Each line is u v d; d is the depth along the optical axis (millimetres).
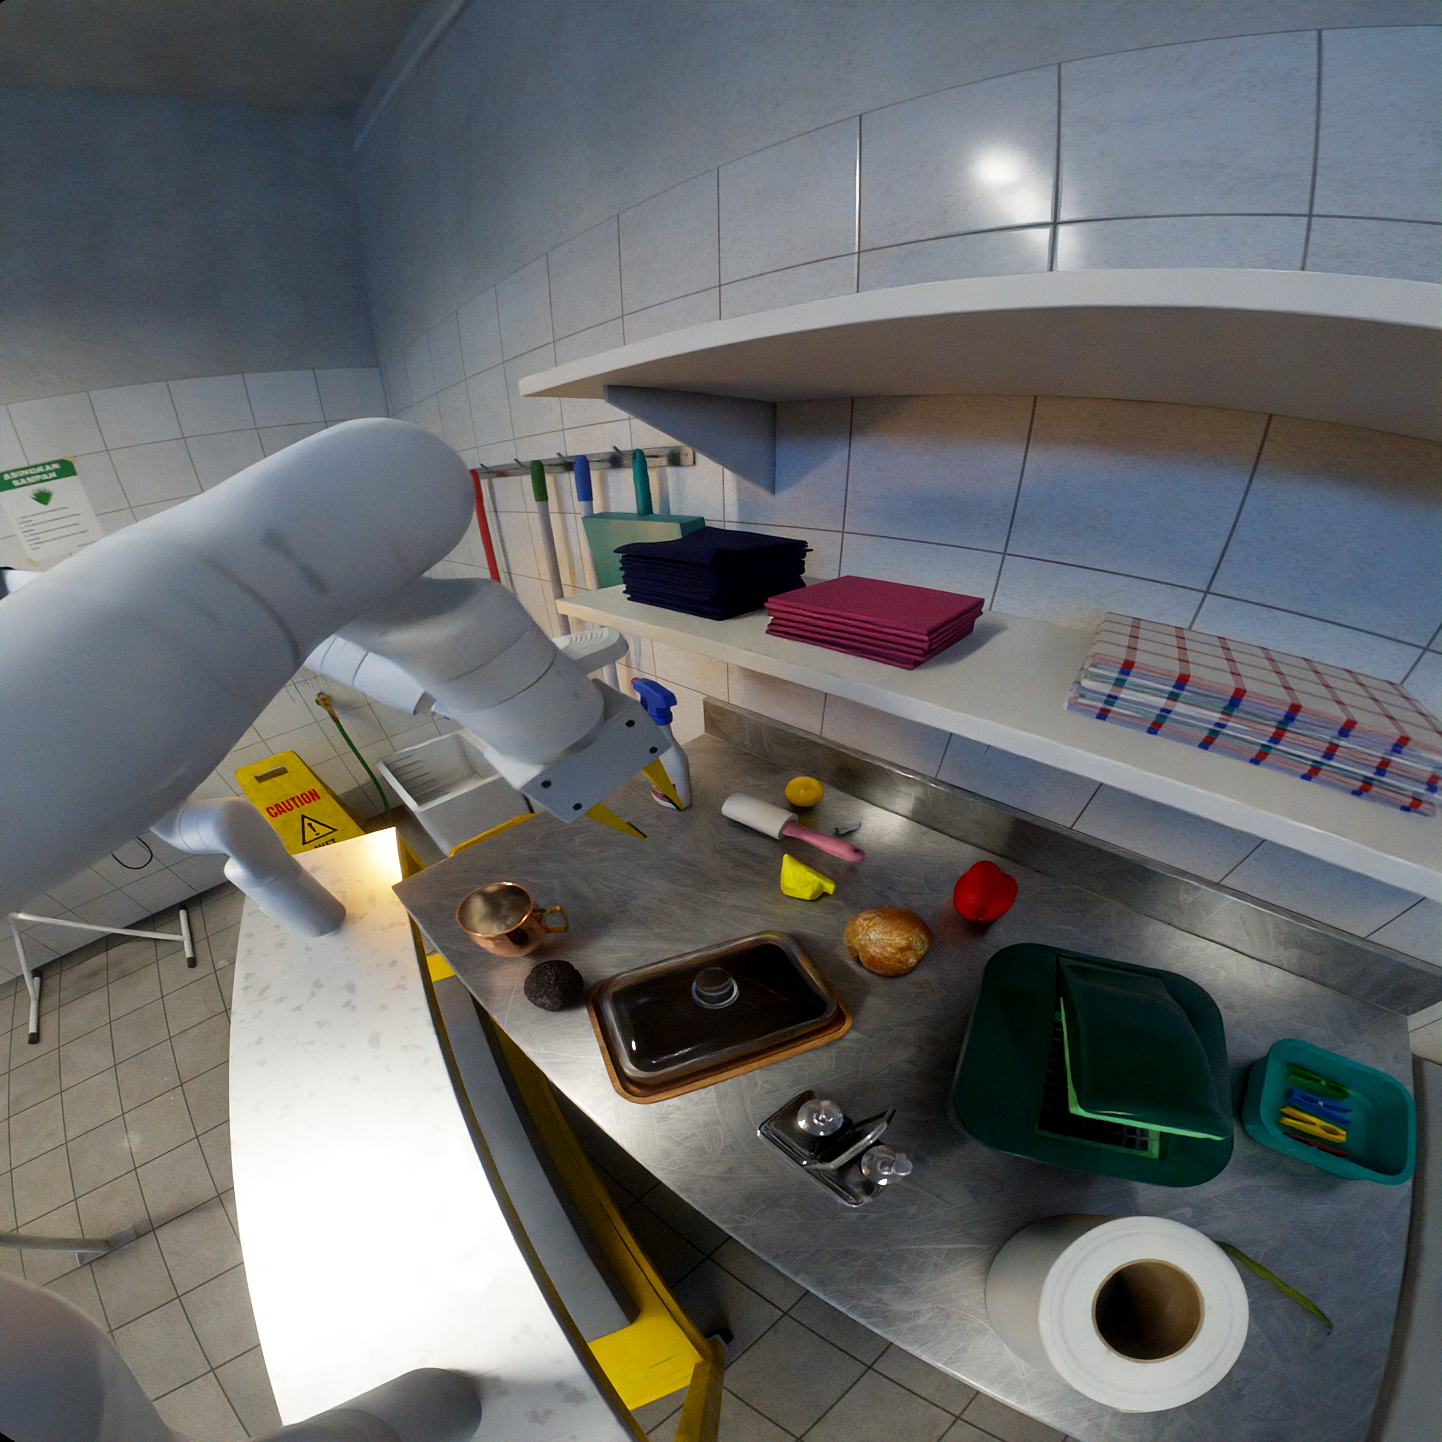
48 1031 825
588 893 636
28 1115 590
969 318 195
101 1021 912
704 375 379
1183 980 380
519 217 592
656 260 520
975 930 569
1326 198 148
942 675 372
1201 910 507
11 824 53
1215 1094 231
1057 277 154
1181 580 396
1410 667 288
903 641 372
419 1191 346
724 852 710
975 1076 324
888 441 505
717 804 810
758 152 353
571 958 541
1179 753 269
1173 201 212
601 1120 368
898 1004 483
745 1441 294
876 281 399
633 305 587
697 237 467
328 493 122
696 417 490
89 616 68
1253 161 157
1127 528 404
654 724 328
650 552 487
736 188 398
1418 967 332
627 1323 397
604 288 596
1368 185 124
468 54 385
